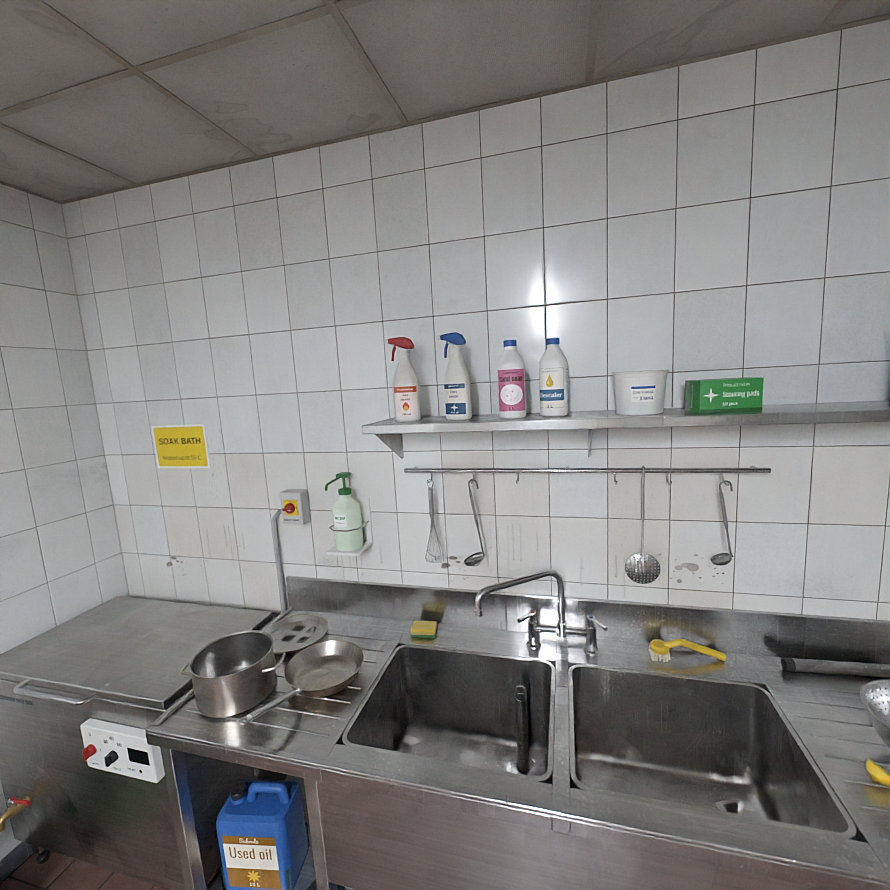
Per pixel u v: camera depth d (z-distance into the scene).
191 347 1.878
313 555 1.881
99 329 1.994
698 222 1.324
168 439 1.983
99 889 1.653
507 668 1.522
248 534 1.955
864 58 1.167
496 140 1.435
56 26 1.024
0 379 1.719
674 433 1.434
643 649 1.515
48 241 1.888
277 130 1.485
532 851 0.992
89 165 1.632
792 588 1.414
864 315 1.254
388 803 1.078
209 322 1.835
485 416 1.491
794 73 1.210
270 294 1.739
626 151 1.344
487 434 1.598
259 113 1.389
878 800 0.953
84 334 2.025
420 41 1.132
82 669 1.559
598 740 1.473
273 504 1.894
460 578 1.717
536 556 1.622
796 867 0.838
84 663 1.594
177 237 1.810
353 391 1.711
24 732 1.590
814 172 1.232
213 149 1.579
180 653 1.623
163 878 1.511
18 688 1.485
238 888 1.432
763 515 1.403
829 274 1.260
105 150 1.545
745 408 1.192
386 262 1.596
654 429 1.448
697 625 1.489
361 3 1.006
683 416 1.164
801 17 1.122
